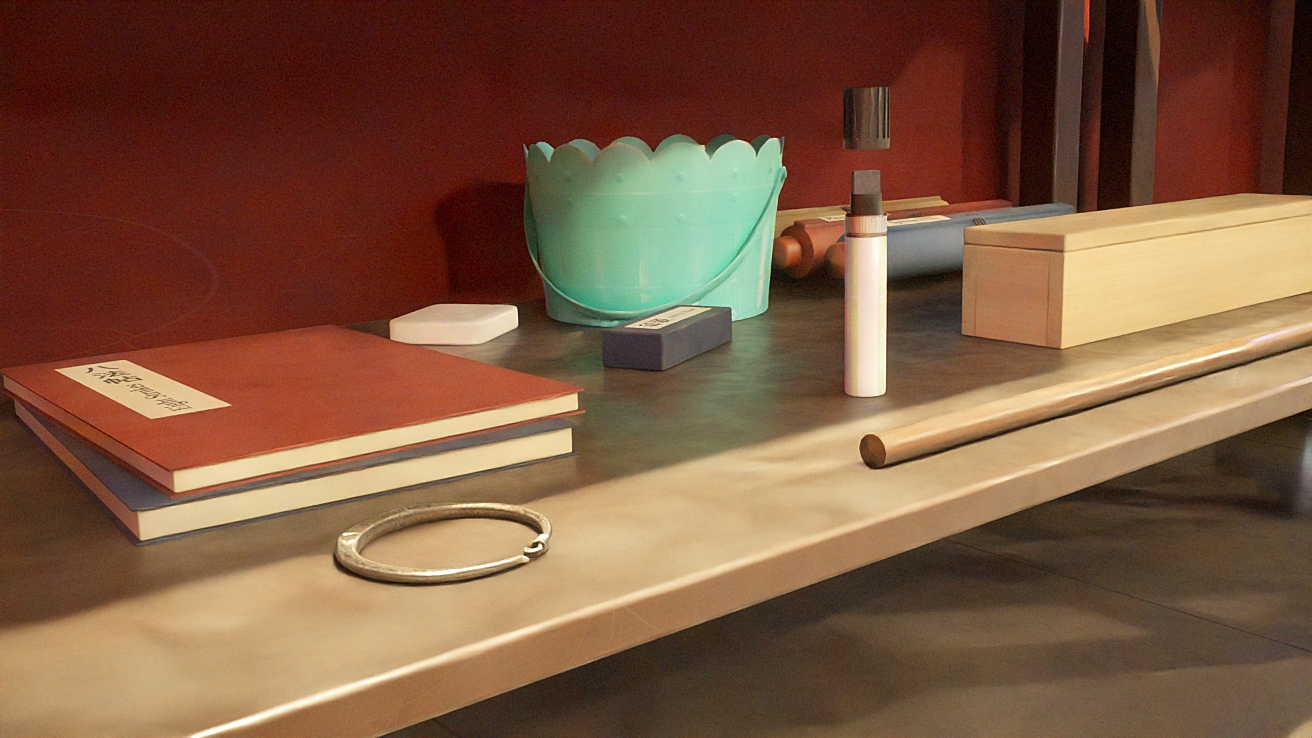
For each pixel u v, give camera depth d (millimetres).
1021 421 572
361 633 368
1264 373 678
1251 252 886
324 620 378
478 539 447
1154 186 1658
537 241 925
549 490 503
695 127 1160
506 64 1027
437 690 351
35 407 608
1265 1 1769
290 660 351
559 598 390
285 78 915
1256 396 630
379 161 970
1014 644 1058
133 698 330
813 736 913
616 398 660
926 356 748
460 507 469
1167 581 1187
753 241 877
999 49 1418
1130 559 1246
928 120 1360
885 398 644
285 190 927
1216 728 909
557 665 376
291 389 585
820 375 703
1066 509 1403
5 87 803
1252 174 1815
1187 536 1306
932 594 1171
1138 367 637
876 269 633
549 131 1062
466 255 1029
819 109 1256
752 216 877
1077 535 1318
